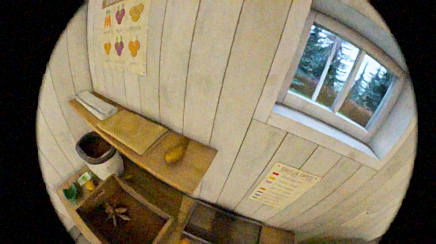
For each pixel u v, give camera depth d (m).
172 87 0.421
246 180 0.538
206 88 0.386
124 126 0.430
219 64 0.338
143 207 0.603
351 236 0.587
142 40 0.357
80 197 0.486
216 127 0.446
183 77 0.389
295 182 0.458
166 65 0.385
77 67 0.456
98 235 0.324
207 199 0.748
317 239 0.703
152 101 0.484
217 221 0.687
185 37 0.321
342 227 0.545
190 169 0.389
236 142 0.452
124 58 0.419
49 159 0.383
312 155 0.381
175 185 0.338
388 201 0.341
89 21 0.366
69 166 0.543
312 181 0.430
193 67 0.364
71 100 0.476
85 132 0.652
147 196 0.700
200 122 0.458
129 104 0.547
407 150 0.223
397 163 0.260
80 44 0.409
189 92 0.411
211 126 0.451
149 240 0.466
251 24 0.260
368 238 0.558
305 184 0.448
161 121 0.522
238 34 0.282
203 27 0.295
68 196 0.429
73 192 0.478
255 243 0.602
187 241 0.508
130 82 0.475
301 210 0.546
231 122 0.418
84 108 0.463
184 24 0.301
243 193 0.596
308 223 0.598
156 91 0.452
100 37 0.401
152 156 0.387
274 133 0.390
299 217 0.584
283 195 0.517
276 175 0.468
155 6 0.285
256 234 0.658
